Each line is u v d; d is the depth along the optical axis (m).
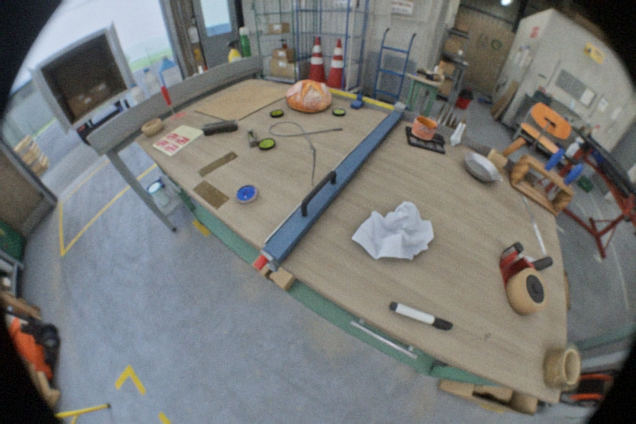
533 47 1.764
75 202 1.487
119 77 2.410
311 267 0.391
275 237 0.391
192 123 0.782
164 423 0.550
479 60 3.789
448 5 1.853
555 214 0.487
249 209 0.476
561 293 0.316
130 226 1.330
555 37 1.257
